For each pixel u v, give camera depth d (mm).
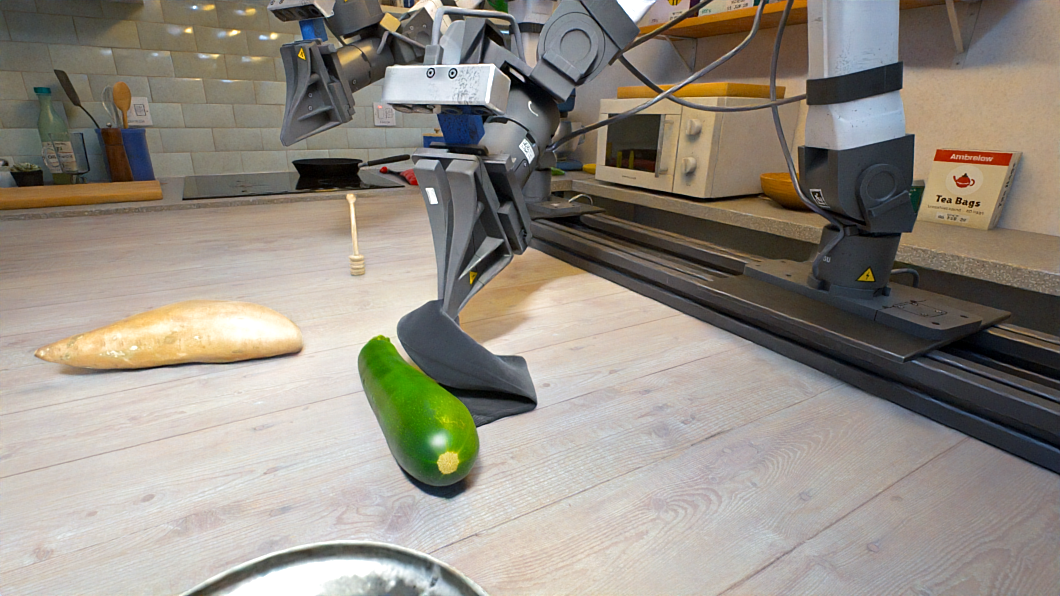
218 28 1674
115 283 652
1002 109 1096
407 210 1159
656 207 1495
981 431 357
